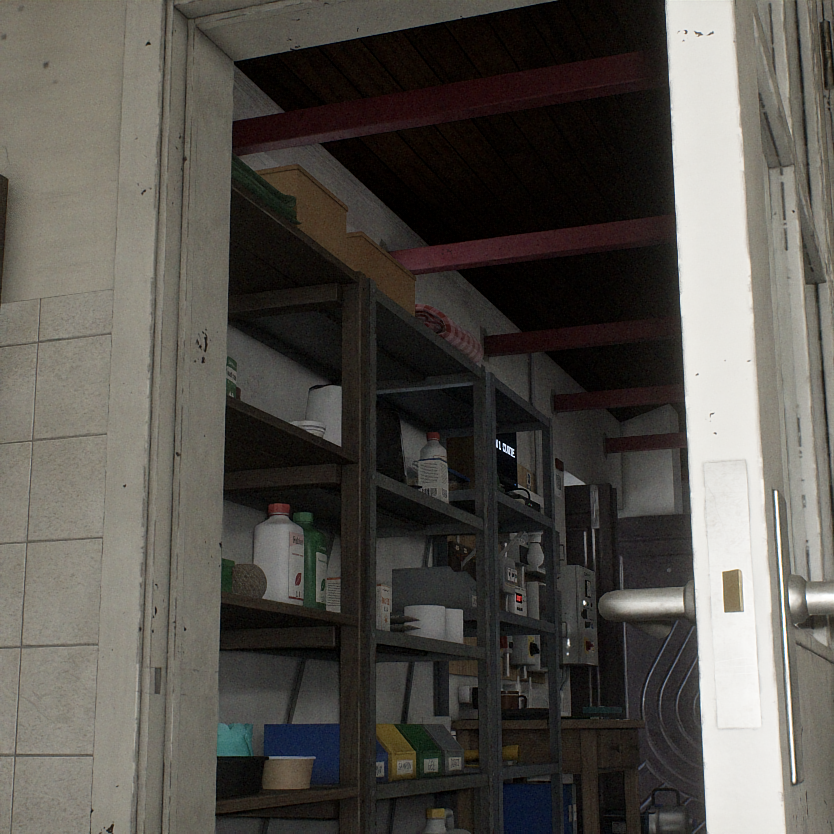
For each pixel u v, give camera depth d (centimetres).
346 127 327.7
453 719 458.5
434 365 379.4
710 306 77.4
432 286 475.2
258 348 345.2
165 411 203.8
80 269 212.2
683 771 689.9
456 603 384.4
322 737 296.4
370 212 425.7
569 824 440.0
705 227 78.5
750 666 72.7
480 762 363.2
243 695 322.8
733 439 75.5
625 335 506.8
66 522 203.7
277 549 272.3
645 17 380.4
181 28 218.2
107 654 195.4
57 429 207.7
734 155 78.7
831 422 155.1
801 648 87.0
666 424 742.8
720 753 72.3
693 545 75.1
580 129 429.3
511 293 536.4
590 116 423.3
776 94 112.3
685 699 696.7
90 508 202.8
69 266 213.1
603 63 307.8
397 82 375.1
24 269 216.0
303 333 348.0
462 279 507.8
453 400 416.1
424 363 377.3
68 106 219.6
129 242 208.6
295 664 350.0
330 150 397.2
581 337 512.5
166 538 201.0
